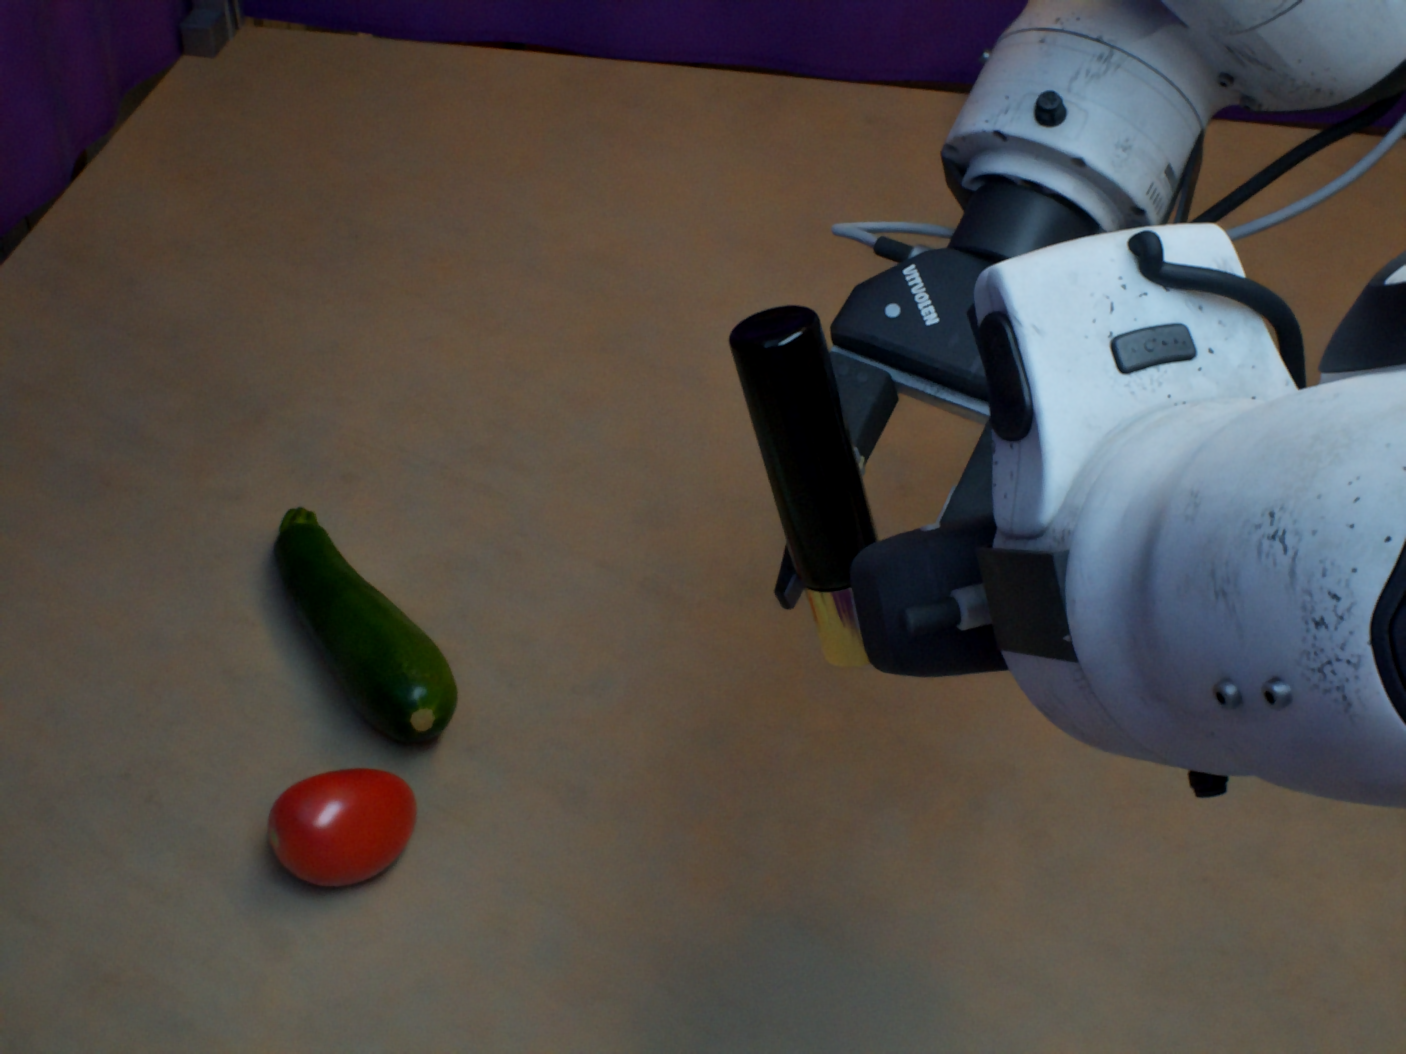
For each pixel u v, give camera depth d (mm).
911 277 836
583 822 1113
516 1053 1003
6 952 1049
